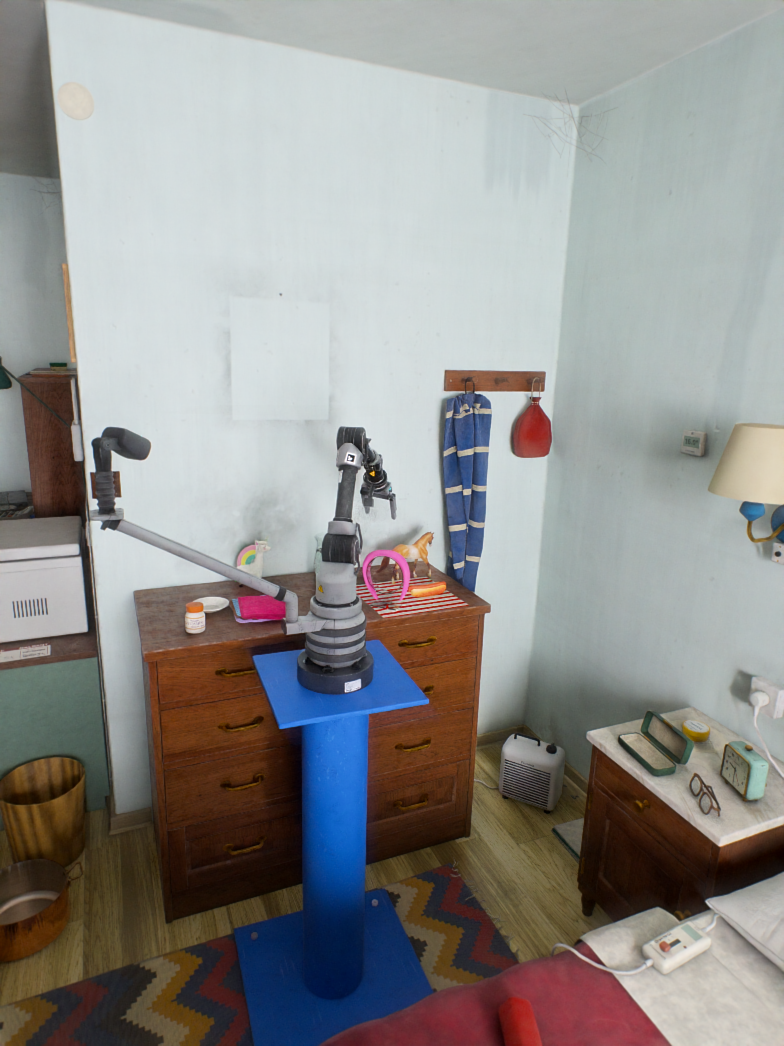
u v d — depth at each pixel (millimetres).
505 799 2539
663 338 2069
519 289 2432
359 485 2370
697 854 1580
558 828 2351
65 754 2306
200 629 1832
